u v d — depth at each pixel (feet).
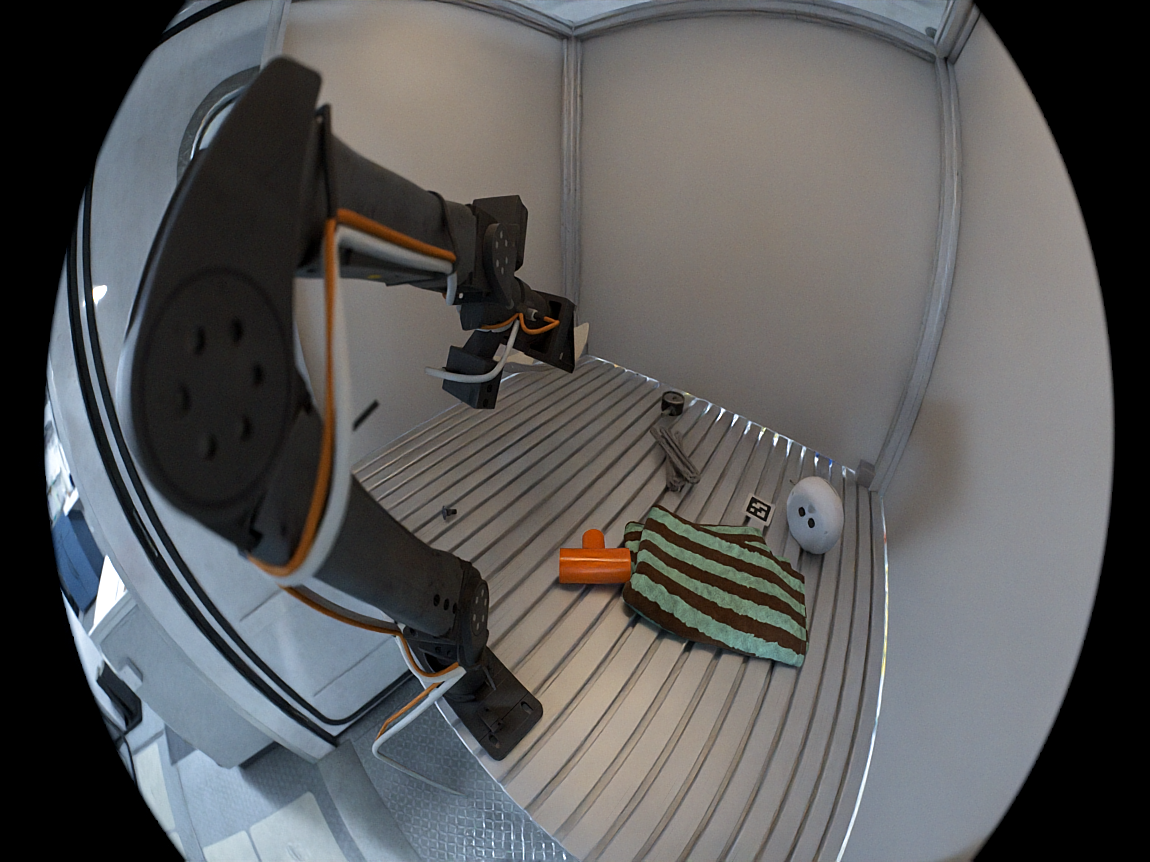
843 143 1.214
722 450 2.137
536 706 0.947
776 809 0.596
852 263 1.505
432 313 2.138
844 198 1.375
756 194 1.773
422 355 2.181
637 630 1.213
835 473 1.922
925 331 1.195
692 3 1.234
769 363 2.171
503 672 1.036
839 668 0.938
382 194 0.402
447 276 0.645
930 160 0.805
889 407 1.603
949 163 0.659
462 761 2.729
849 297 1.600
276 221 0.193
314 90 0.174
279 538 0.266
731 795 0.679
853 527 1.530
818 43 0.953
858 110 1.028
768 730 0.831
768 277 1.952
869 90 0.896
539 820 0.665
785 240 1.770
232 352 0.173
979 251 0.597
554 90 2.141
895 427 1.519
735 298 2.176
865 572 1.277
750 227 1.899
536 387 2.775
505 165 2.136
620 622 1.243
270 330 0.216
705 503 1.784
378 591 0.482
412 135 1.516
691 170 1.994
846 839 1.325
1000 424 0.478
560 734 0.899
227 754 1.253
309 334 1.477
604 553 1.351
